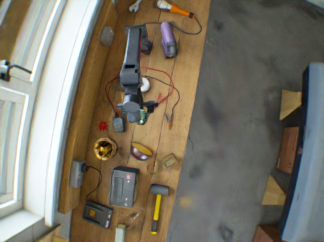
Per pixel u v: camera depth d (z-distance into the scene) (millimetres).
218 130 2128
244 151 2112
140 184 1234
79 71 1055
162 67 1260
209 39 2171
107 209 1203
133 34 805
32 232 787
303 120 1554
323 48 2130
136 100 760
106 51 1241
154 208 1225
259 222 2072
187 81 1251
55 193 1004
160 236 1217
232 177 2104
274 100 2124
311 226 1296
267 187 2052
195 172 2117
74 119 1059
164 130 1243
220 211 2092
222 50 2162
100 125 1239
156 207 1195
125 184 1082
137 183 1194
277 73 2135
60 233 1047
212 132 2129
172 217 2104
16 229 694
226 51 2160
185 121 1242
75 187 1061
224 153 2117
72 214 1238
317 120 1368
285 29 2153
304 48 2137
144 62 1264
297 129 1815
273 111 2116
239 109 2131
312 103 1438
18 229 701
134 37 799
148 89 1256
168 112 1247
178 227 2097
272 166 2095
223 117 2132
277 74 2134
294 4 2164
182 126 1241
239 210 2086
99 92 1264
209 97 2145
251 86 2137
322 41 2134
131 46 782
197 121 2138
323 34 2137
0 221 694
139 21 1277
